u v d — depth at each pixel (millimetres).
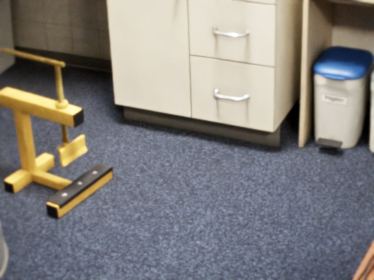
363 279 1433
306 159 3260
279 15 3060
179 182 3140
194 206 2995
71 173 3219
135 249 2779
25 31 4142
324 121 3294
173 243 2803
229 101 3262
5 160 3321
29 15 4086
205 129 3456
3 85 3945
